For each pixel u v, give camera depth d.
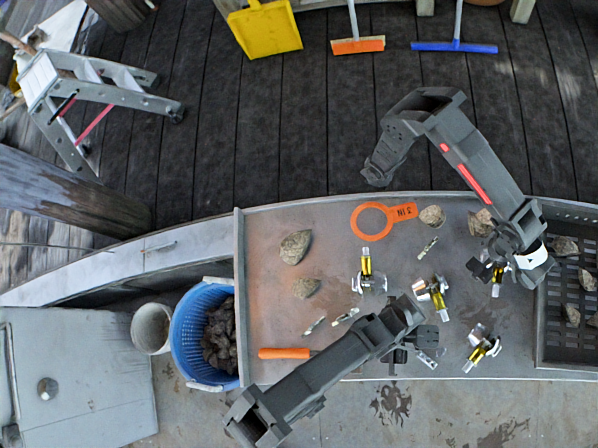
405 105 0.392
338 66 1.267
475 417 1.688
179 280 1.505
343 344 0.559
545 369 0.839
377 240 0.797
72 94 0.809
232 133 1.404
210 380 1.434
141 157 1.450
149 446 1.881
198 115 1.377
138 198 1.519
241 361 0.860
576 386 1.602
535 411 1.653
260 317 0.867
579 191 1.351
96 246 1.602
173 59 1.256
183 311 1.337
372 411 1.724
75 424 1.247
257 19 0.995
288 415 0.501
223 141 1.419
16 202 0.782
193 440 1.844
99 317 1.343
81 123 1.373
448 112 0.361
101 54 1.206
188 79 1.303
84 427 1.301
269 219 0.800
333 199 0.760
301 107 1.350
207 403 1.785
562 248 0.732
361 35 1.195
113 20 1.006
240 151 1.433
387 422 1.731
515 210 0.471
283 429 0.489
